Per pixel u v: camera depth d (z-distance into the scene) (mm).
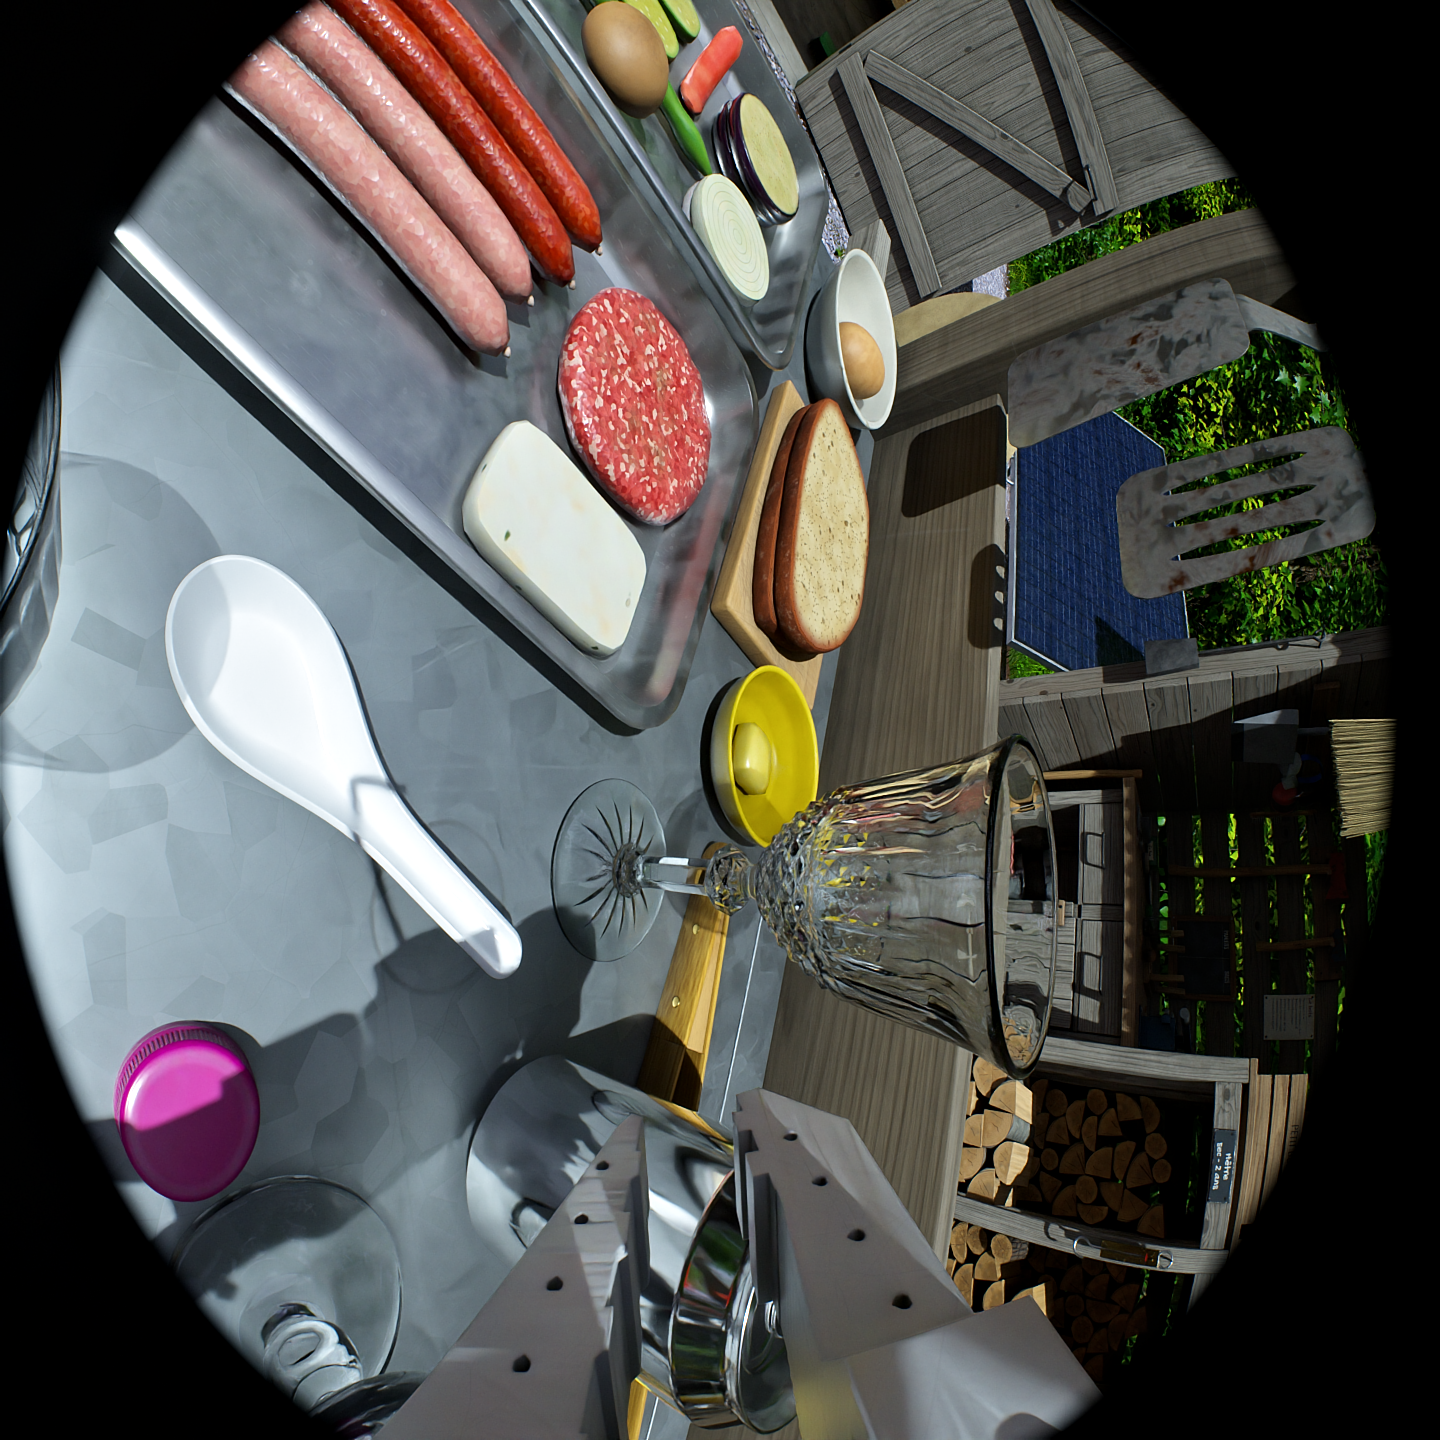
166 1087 136
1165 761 2326
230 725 167
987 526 418
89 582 144
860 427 443
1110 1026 1994
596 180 275
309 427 166
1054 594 2652
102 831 143
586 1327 58
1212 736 2116
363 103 191
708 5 373
